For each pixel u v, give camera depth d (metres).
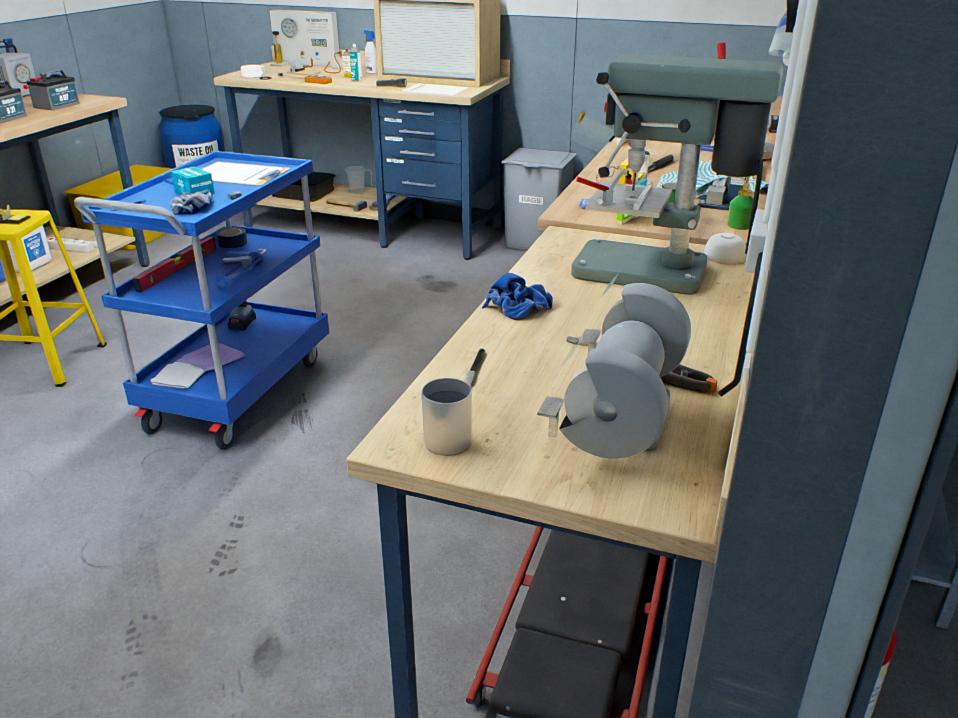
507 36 4.558
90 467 2.924
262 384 3.092
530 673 1.992
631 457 1.449
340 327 3.890
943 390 0.985
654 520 1.301
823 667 1.238
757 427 0.960
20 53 4.117
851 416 0.913
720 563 1.068
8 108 3.681
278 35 4.946
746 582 1.067
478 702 2.033
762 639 1.101
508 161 4.525
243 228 3.347
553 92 4.611
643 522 1.297
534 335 1.859
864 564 1.132
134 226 2.642
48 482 2.849
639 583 2.280
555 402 1.419
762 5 4.055
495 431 1.521
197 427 3.147
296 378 3.472
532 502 1.343
